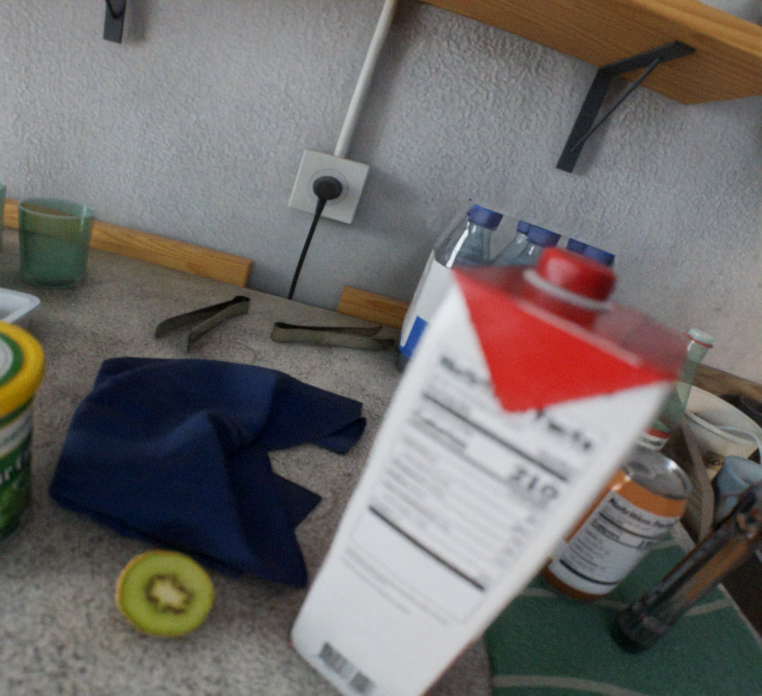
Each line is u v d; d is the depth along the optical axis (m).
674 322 0.726
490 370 0.137
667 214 0.646
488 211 0.481
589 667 0.263
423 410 0.154
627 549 0.275
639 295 0.706
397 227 0.665
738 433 0.648
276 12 0.535
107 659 0.197
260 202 0.649
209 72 0.570
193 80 0.575
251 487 0.320
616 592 0.329
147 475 0.270
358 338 0.582
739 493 0.244
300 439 0.391
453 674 0.241
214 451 0.280
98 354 0.416
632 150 0.606
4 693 0.175
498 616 0.282
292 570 0.273
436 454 0.154
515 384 0.133
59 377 0.369
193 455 0.276
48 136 0.604
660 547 0.392
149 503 0.255
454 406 0.147
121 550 0.252
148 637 0.213
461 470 0.150
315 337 0.563
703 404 0.694
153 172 0.630
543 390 0.129
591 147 0.608
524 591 0.310
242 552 0.249
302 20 0.540
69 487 0.256
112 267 0.596
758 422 0.668
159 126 0.601
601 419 0.122
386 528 0.173
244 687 0.205
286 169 0.628
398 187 0.639
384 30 0.530
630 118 0.586
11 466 0.208
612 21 0.397
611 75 0.550
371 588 0.184
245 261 0.658
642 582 0.345
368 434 0.435
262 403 0.383
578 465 0.128
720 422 0.678
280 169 0.628
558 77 0.566
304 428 0.404
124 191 0.642
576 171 0.623
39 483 0.272
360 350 0.589
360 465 0.392
